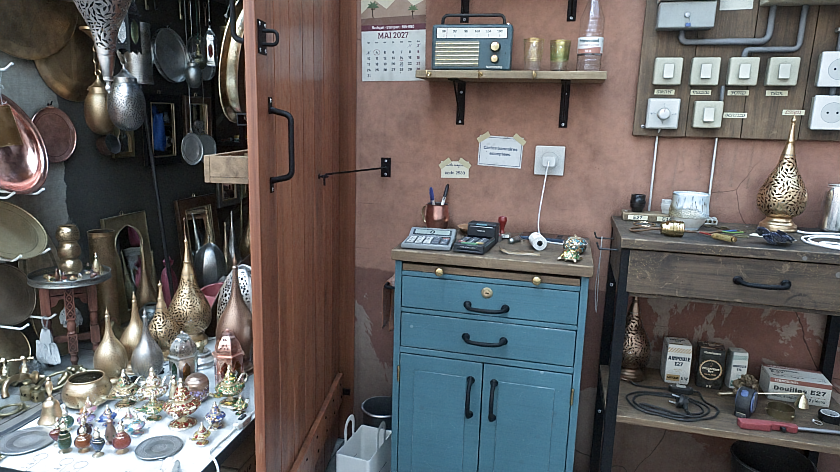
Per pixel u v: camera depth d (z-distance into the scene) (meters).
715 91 1.591
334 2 1.712
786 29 1.526
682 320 1.736
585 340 1.817
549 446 1.526
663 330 1.755
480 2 1.711
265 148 1.155
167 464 1.247
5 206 2.478
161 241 3.517
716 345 1.662
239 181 1.190
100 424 1.455
